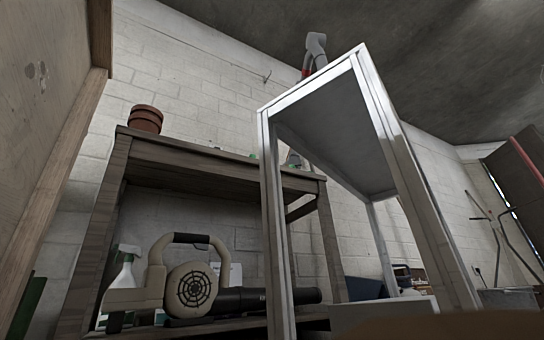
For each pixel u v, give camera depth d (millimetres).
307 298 955
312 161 913
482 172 3501
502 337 51
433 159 3066
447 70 2461
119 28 1454
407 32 2077
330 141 870
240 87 1777
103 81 767
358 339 78
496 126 3371
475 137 3583
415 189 378
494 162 3390
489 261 2542
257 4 1809
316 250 1439
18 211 503
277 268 486
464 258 2301
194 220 1149
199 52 1725
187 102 1458
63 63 558
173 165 818
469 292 299
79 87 702
